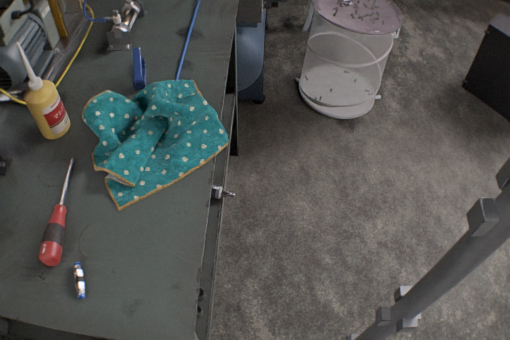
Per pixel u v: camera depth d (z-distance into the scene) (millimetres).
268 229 1569
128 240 634
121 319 557
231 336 1325
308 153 1783
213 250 1116
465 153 1794
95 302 570
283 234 1557
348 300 1398
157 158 723
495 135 1867
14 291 571
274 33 2293
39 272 594
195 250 626
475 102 2003
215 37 937
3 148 743
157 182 694
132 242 632
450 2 2638
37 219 651
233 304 1394
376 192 1667
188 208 670
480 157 1781
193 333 549
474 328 1305
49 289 578
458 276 539
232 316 1367
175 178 698
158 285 591
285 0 1518
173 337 544
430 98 2006
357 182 1696
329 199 1648
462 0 2677
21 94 821
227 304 1393
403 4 2559
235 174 1717
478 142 1836
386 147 1808
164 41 931
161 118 749
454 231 1553
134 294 581
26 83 826
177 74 851
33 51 813
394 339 1304
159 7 1023
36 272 593
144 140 715
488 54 1793
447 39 2338
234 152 1779
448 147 1813
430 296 618
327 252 1511
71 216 656
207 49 910
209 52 903
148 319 559
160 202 676
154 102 718
